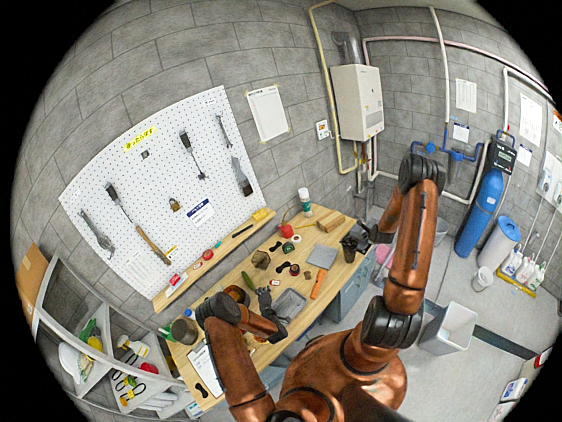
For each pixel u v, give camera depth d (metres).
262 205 1.055
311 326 1.037
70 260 0.311
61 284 0.247
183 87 0.504
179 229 0.734
